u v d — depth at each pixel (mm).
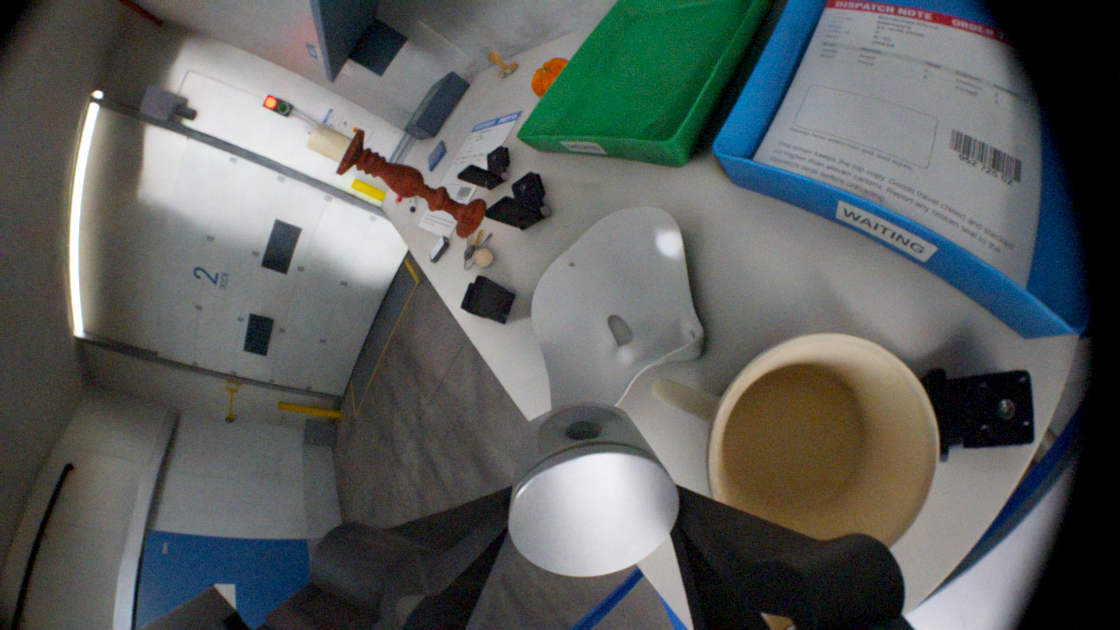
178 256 1977
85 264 1290
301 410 3603
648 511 67
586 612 906
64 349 1185
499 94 570
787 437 120
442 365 2164
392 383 2795
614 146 239
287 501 2992
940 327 60
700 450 162
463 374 1939
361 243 3090
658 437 186
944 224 53
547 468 68
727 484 96
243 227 2277
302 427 4129
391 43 750
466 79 803
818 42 101
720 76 160
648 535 68
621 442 71
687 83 214
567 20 432
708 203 192
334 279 3150
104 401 1811
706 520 55
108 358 1836
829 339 64
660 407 191
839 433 97
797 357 86
